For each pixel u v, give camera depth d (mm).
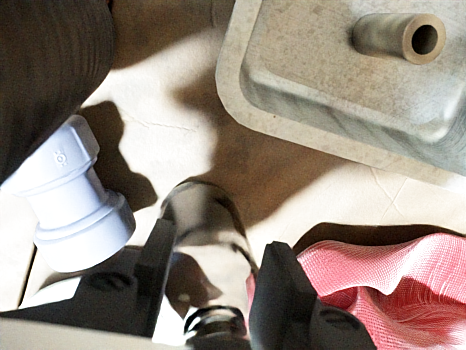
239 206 203
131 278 87
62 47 67
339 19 173
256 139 191
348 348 78
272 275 114
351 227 220
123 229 164
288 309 97
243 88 150
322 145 154
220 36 170
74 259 155
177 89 175
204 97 179
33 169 139
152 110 177
